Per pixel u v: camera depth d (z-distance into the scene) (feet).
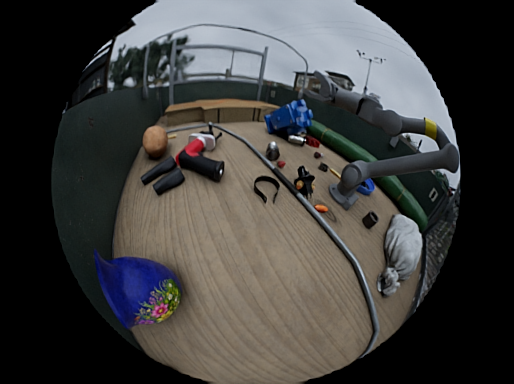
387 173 0.682
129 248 0.493
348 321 0.289
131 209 0.718
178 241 0.668
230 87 3.505
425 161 0.294
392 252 0.566
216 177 1.056
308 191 1.086
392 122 0.491
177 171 1.007
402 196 1.106
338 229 0.899
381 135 1.550
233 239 0.763
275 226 0.880
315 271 0.633
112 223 0.521
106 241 0.368
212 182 1.126
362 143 2.007
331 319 0.345
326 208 1.009
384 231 0.873
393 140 1.292
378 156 1.737
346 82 4.349
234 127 2.343
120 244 0.474
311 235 0.846
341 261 0.676
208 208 0.911
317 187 1.288
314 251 0.746
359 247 0.756
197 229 0.766
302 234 0.848
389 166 0.648
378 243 0.765
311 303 0.464
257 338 0.292
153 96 1.928
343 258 0.694
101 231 0.349
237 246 0.730
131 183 0.915
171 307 0.248
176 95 2.815
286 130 2.158
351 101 0.771
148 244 0.580
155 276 0.288
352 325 0.245
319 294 0.506
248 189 1.126
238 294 0.503
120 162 0.816
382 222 0.975
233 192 1.073
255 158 1.538
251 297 0.498
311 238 0.826
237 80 3.408
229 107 2.344
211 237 0.745
